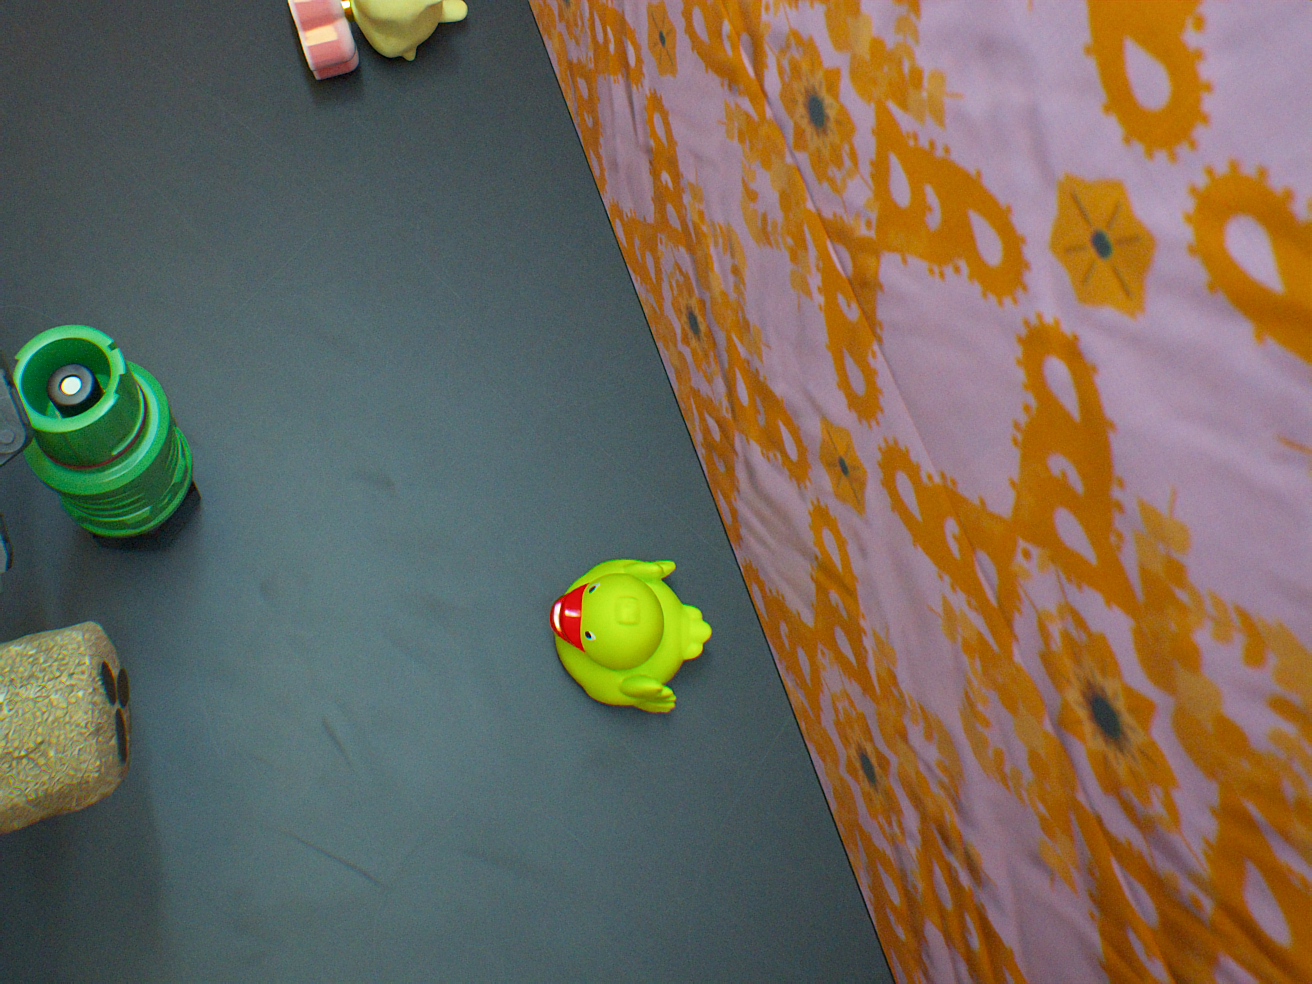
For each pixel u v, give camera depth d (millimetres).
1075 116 356
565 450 737
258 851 633
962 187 417
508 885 636
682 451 744
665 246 715
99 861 625
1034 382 404
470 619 690
